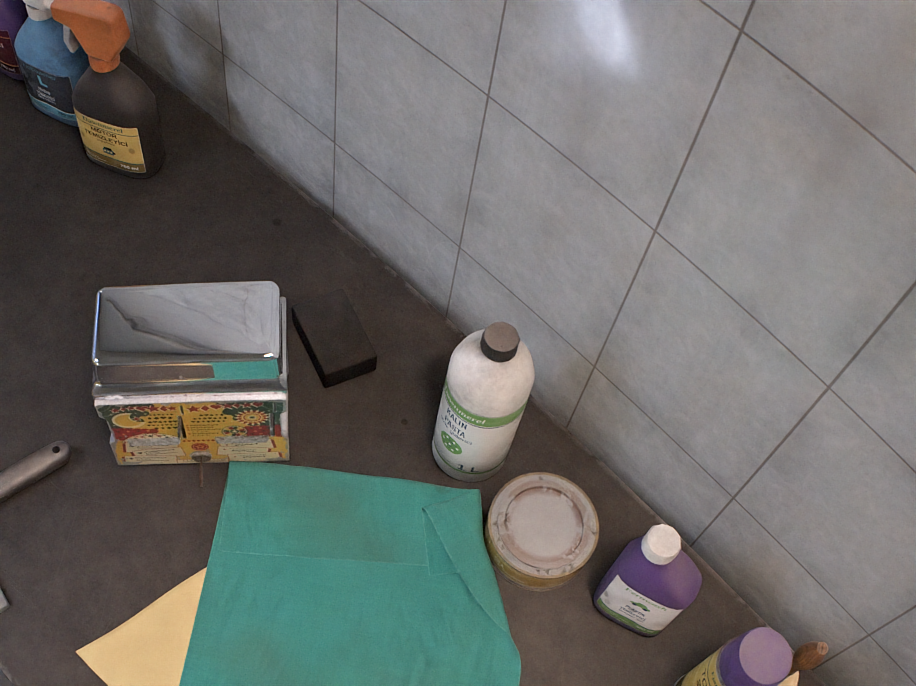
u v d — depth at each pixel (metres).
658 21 0.744
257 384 1.102
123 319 1.076
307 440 1.271
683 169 0.843
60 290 1.331
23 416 1.280
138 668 1.192
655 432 1.160
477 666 1.193
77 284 1.333
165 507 1.247
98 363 1.065
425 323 1.316
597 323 1.104
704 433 1.087
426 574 1.223
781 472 1.024
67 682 1.188
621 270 1.008
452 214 1.172
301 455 1.265
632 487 1.282
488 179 1.071
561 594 1.218
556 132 0.935
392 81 1.072
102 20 1.126
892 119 0.641
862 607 1.059
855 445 0.906
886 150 0.664
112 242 1.351
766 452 1.022
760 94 0.719
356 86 1.129
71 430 1.275
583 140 0.915
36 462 1.236
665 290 0.977
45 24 1.248
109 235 1.354
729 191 0.819
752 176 0.786
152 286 1.088
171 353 1.065
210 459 1.237
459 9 0.908
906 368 0.792
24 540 1.235
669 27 0.740
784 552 1.112
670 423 1.125
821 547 1.051
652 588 1.080
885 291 0.756
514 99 0.946
